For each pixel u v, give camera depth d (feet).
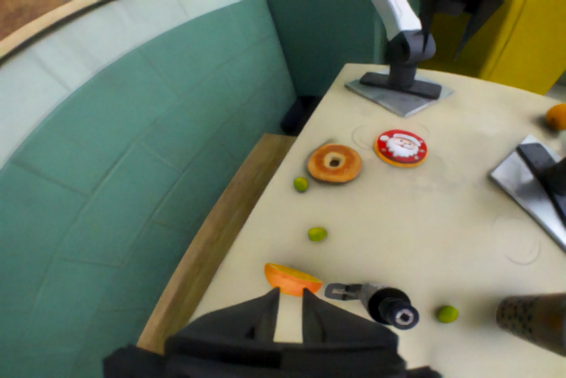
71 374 0.869
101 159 1.196
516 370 0.314
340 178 0.942
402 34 0.866
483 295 0.549
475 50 1.934
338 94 1.453
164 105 1.531
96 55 0.868
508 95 1.061
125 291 1.577
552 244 0.525
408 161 0.945
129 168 1.436
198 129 1.985
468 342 0.466
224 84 2.053
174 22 1.215
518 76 1.869
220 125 2.253
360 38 2.103
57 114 0.815
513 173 0.738
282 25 2.282
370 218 0.876
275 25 2.311
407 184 0.917
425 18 0.536
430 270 0.679
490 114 1.011
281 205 1.027
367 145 1.109
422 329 0.558
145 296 1.826
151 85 1.343
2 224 0.615
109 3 0.726
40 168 0.809
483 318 0.498
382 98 1.265
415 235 0.777
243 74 2.247
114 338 1.425
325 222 0.920
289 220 0.969
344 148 1.018
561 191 0.550
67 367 0.860
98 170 1.196
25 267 0.742
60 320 0.930
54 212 0.940
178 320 1.608
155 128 1.540
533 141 0.782
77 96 0.887
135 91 1.247
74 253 1.099
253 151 2.662
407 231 0.797
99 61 0.907
